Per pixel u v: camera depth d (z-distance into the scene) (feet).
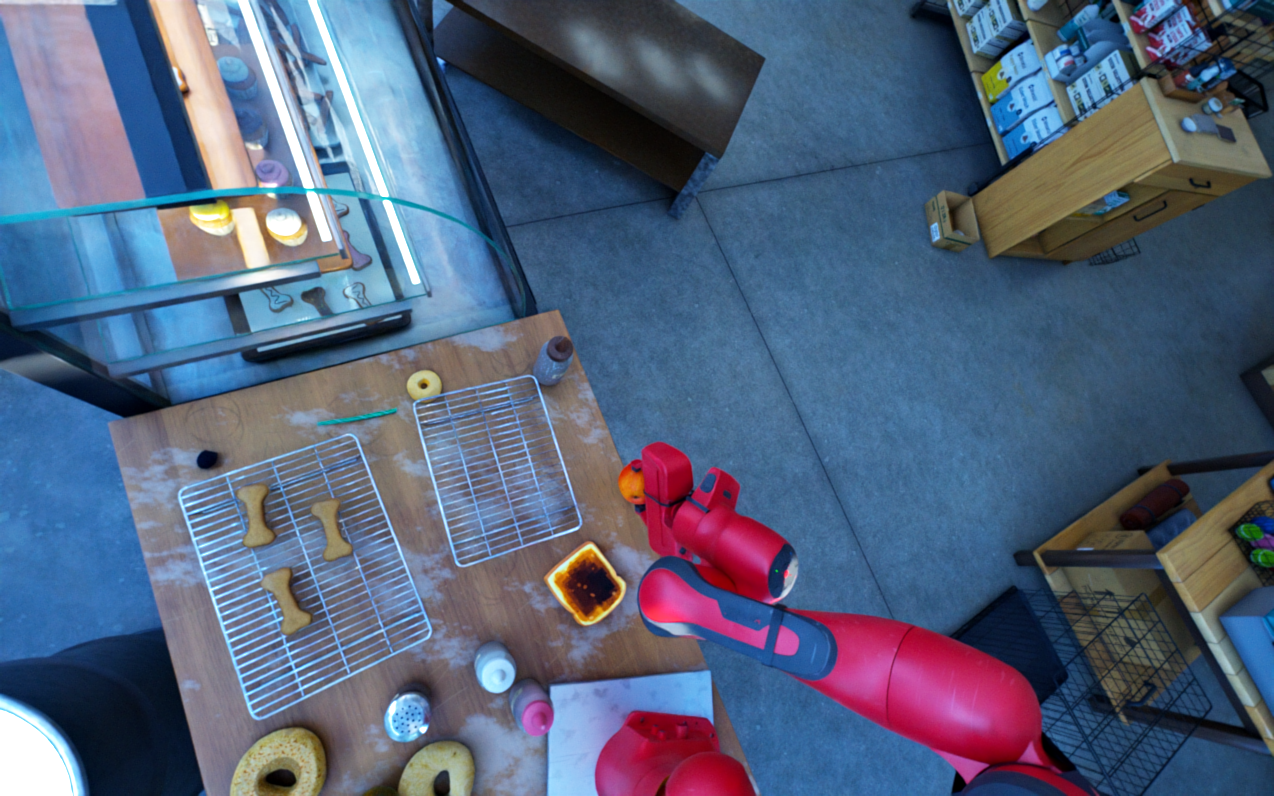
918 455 8.040
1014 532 8.214
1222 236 12.804
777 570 2.228
